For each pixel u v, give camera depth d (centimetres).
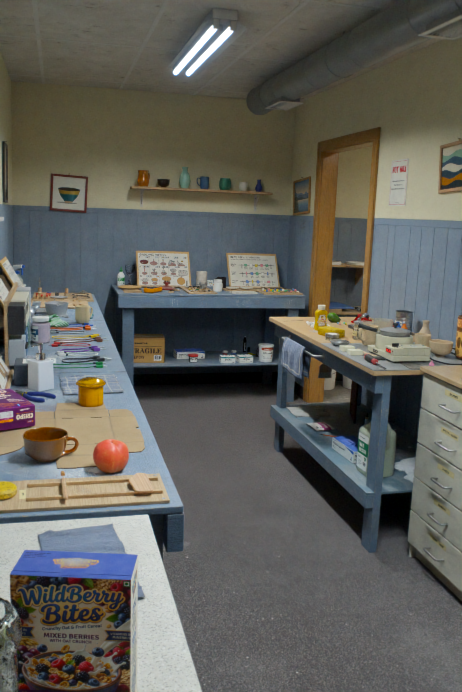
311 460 431.7
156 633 99.9
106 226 569.9
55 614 78.0
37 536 128.2
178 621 103.1
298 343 376.5
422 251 386.6
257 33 366.9
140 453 175.0
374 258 445.8
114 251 575.5
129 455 173.3
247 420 511.2
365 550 315.7
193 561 299.8
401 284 410.9
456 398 270.5
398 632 252.4
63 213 559.5
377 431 304.3
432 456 288.4
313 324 397.1
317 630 252.2
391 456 325.0
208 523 337.7
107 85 536.7
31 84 534.7
